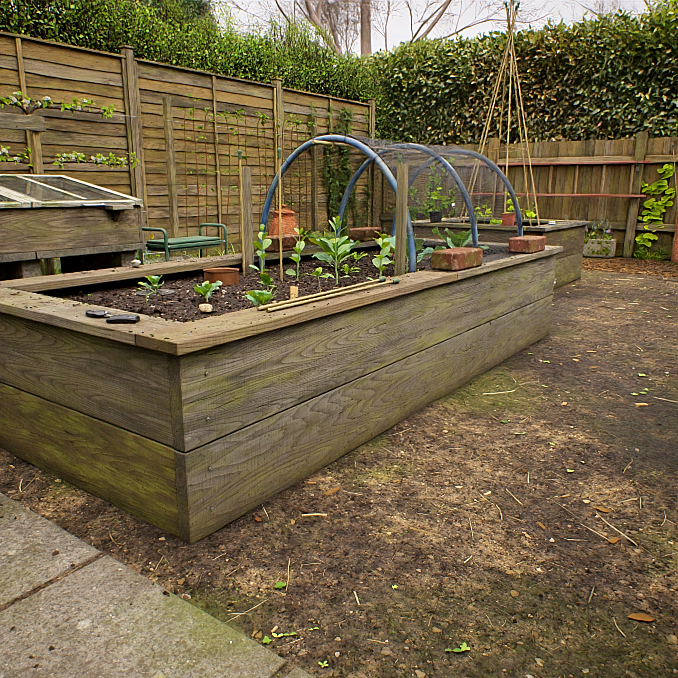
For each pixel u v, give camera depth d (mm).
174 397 1229
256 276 2419
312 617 1084
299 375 1513
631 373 2521
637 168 6421
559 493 1539
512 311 2692
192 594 1154
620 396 2236
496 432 1915
